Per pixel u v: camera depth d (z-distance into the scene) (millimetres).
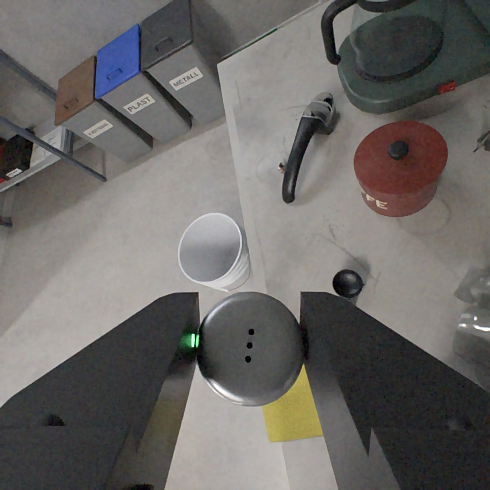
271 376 99
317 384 93
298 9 1847
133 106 1788
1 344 2225
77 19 1728
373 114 524
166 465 74
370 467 52
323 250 488
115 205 2156
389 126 412
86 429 52
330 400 78
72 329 1955
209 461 1331
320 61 611
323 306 109
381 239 455
